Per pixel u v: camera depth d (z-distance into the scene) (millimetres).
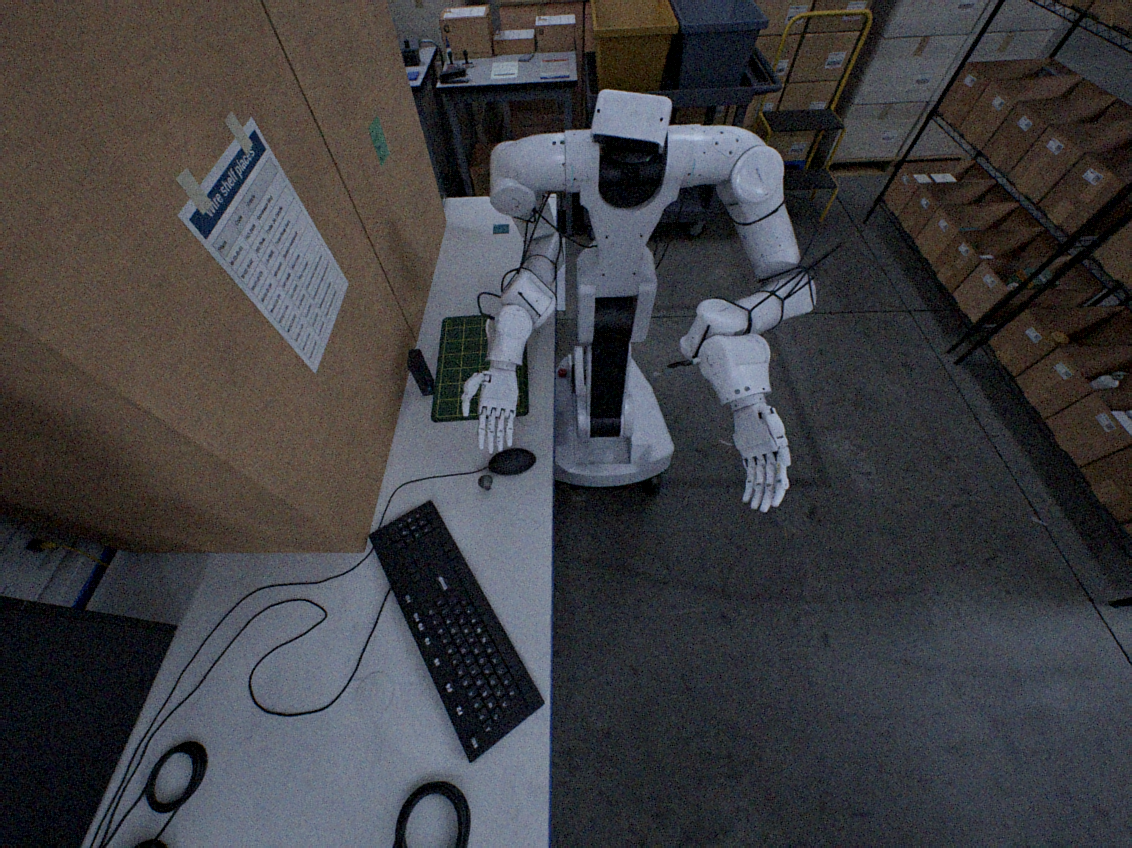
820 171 2780
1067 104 1881
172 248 446
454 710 685
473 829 622
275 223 603
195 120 476
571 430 1643
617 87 2166
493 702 686
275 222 603
